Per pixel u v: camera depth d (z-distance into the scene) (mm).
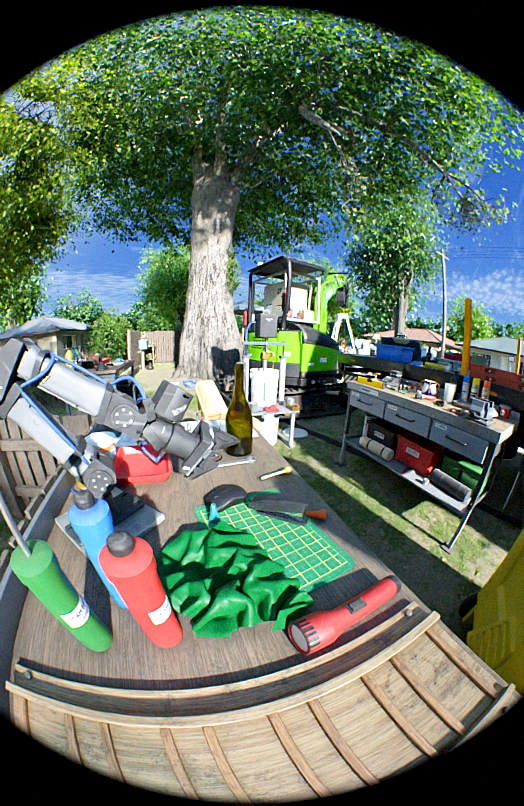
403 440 1618
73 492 504
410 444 1559
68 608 144
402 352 2150
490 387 1168
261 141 4696
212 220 5811
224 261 6312
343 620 222
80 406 348
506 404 1044
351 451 2464
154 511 479
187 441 464
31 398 313
